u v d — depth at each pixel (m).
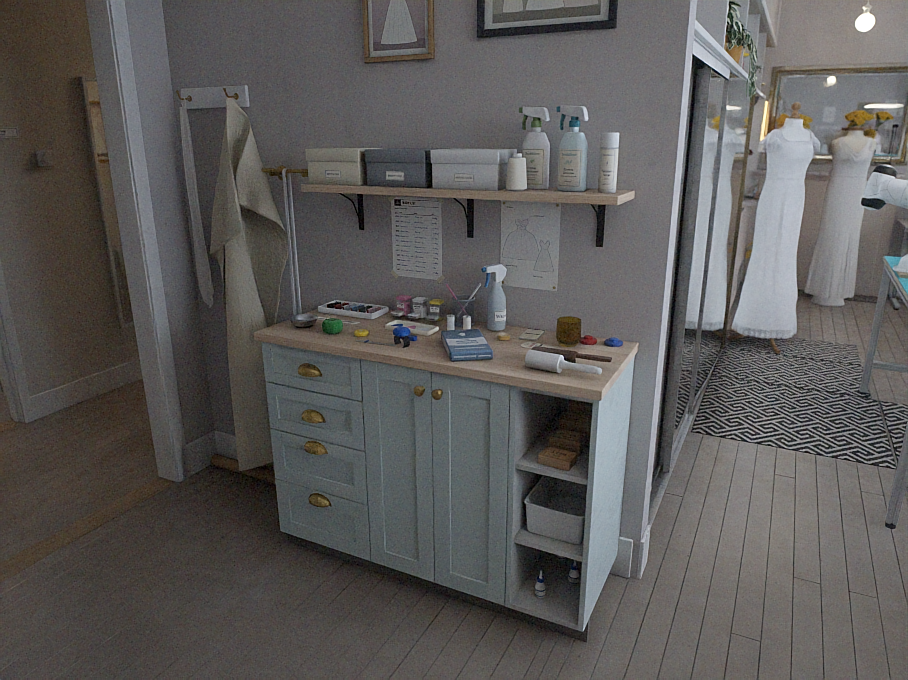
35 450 3.381
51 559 2.511
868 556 2.495
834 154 5.736
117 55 2.505
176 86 2.744
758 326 4.771
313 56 2.404
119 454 3.338
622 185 2.031
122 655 2.046
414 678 1.959
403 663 2.015
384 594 2.319
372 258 2.531
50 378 3.808
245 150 2.558
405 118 2.304
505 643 2.092
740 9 3.635
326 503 2.355
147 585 2.367
